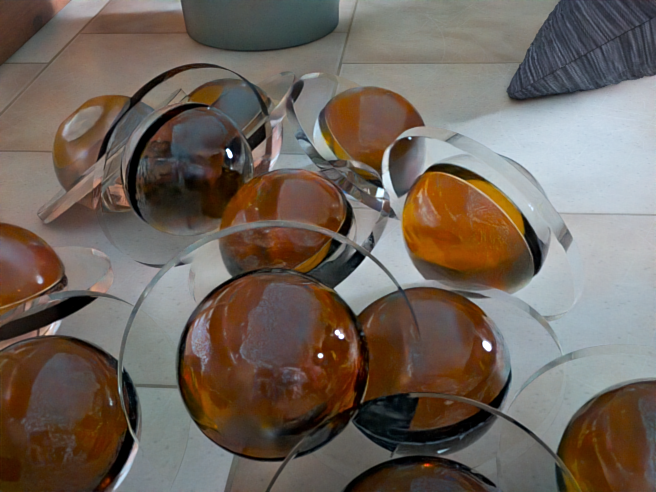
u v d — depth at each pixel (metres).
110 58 1.114
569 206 0.778
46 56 1.130
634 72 0.929
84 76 1.069
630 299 0.664
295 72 1.053
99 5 1.291
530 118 0.926
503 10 1.204
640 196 0.787
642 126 0.900
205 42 1.129
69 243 0.760
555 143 0.877
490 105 0.956
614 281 0.683
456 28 1.154
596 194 0.793
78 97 1.018
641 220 0.754
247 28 1.094
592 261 0.707
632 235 0.735
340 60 1.082
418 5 1.235
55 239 0.766
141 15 1.247
